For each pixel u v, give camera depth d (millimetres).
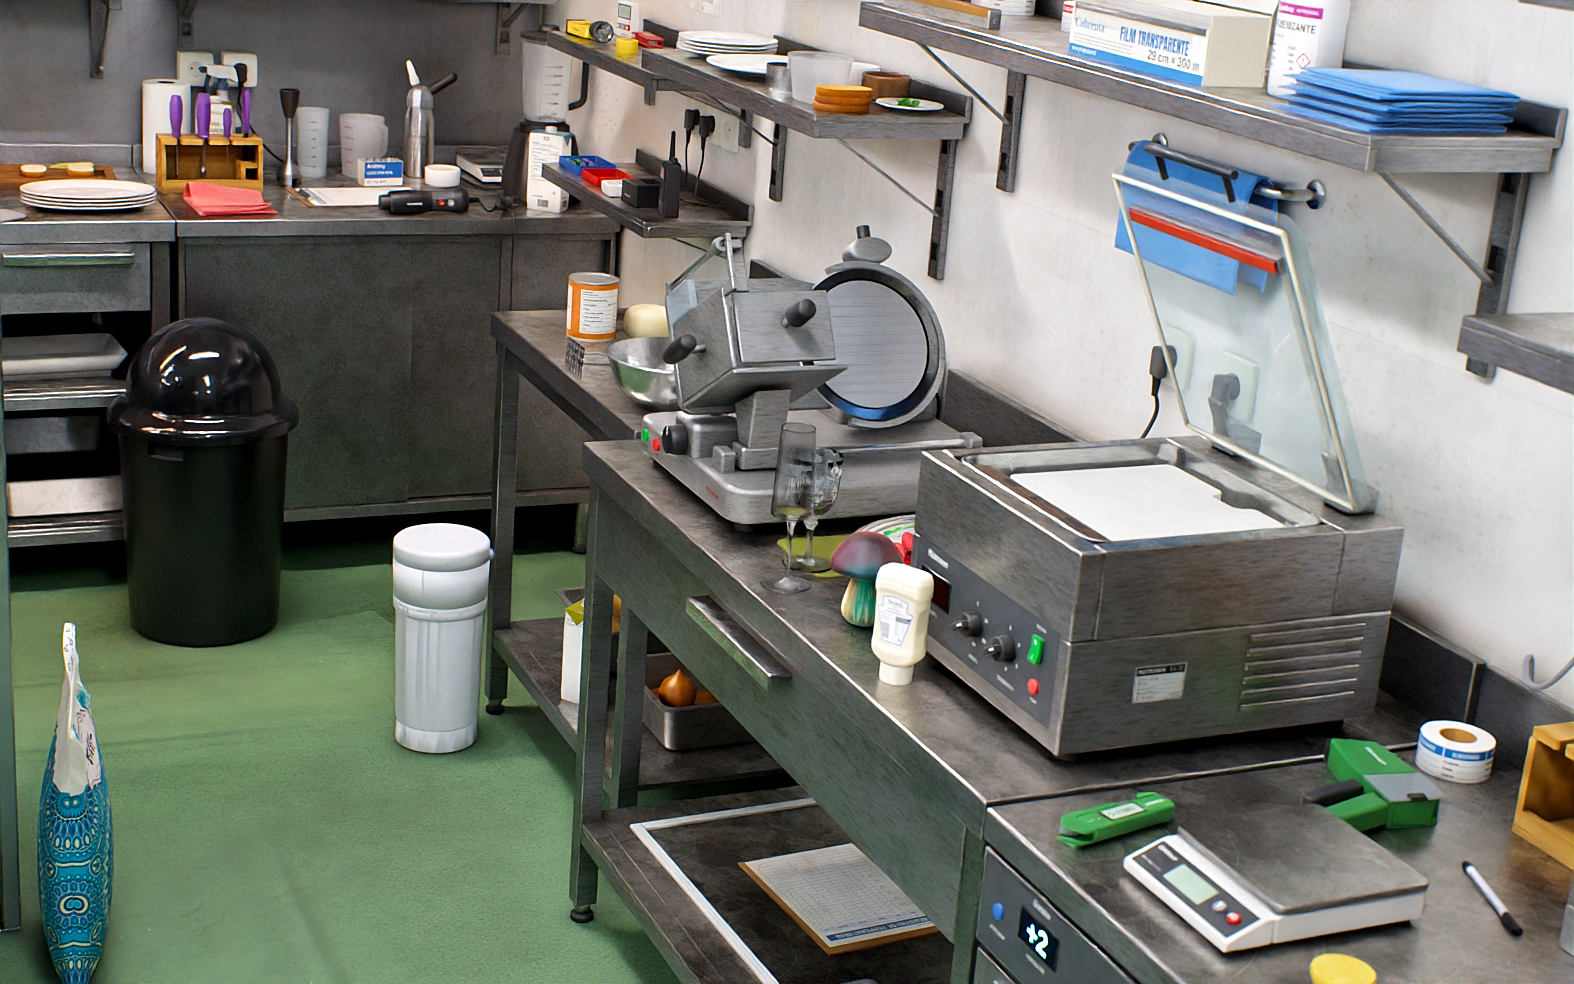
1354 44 2846
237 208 5067
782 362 3402
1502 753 2639
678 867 3649
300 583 5314
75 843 3419
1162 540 2490
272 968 3625
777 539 3214
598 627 3673
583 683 3717
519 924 3824
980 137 3755
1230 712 2589
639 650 3845
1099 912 2205
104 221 4882
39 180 5167
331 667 4839
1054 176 3542
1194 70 2756
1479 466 2678
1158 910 2209
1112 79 2868
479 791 4308
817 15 4320
